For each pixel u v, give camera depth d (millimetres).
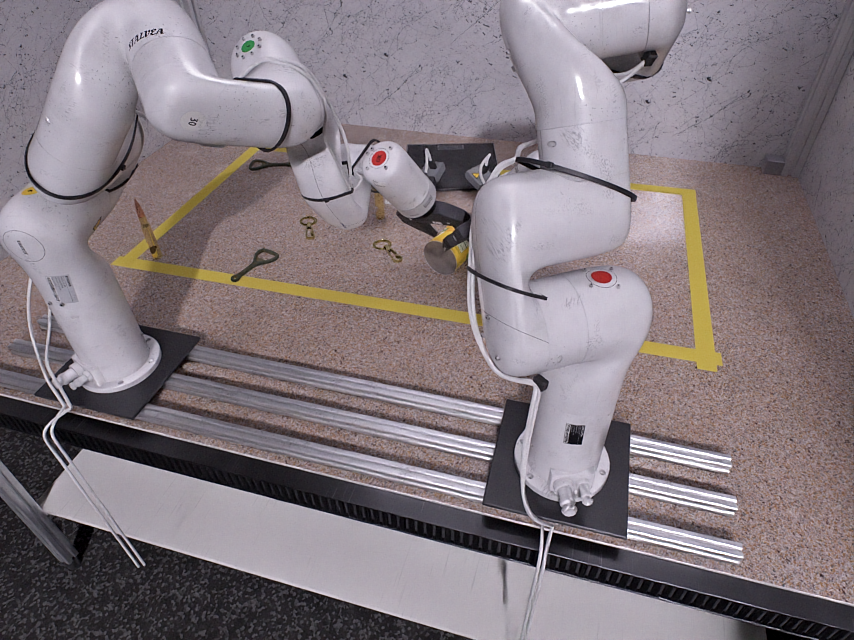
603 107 517
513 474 773
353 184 911
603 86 514
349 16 1507
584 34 550
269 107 637
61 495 1400
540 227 523
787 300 1072
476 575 1237
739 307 1060
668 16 532
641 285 586
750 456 819
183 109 589
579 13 540
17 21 1161
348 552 1280
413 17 1464
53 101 622
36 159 666
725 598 677
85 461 1472
